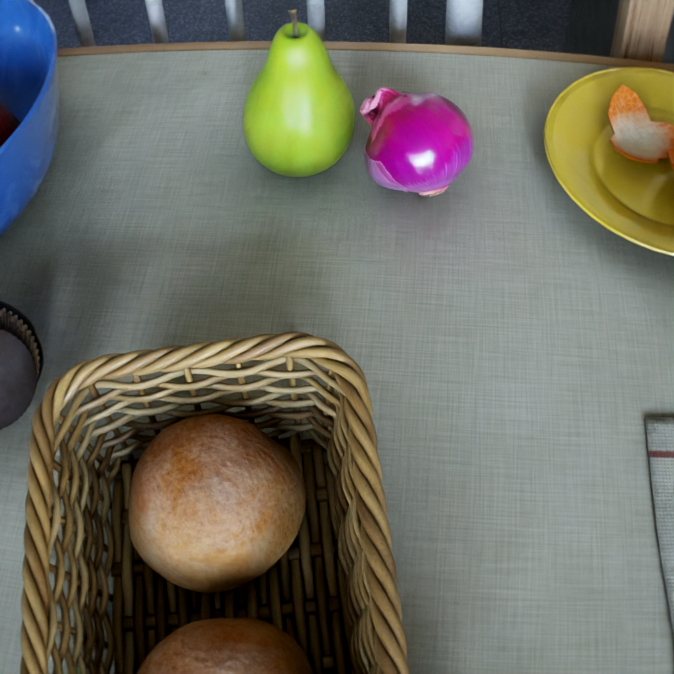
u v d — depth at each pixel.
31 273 0.465
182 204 0.485
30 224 0.486
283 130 0.442
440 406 0.403
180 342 0.432
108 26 1.816
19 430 0.410
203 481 0.328
